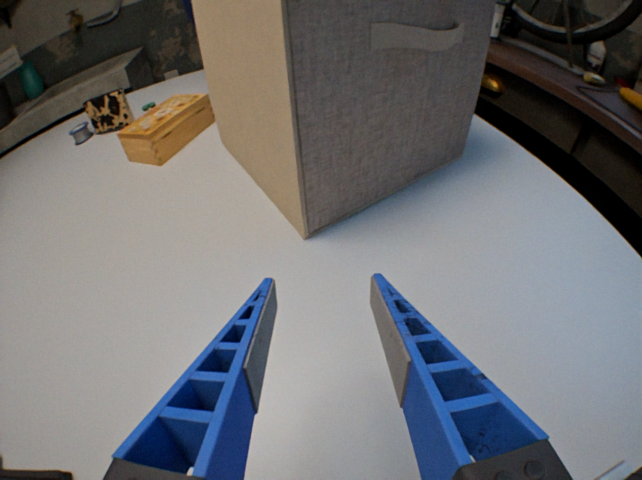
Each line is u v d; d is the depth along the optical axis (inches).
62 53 34.76
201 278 10.95
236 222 12.93
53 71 35.98
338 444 7.02
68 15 30.41
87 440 6.44
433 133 12.64
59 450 5.93
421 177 14.49
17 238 13.18
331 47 7.11
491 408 2.13
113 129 22.29
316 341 9.19
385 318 4.02
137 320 9.68
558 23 27.65
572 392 7.00
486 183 14.35
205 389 2.65
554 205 13.16
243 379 2.85
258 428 7.35
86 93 28.54
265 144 10.91
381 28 7.40
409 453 6.69
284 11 5.70
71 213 14.31
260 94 9.10
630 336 7.77
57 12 28.63
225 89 12.18
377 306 4.62
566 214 12.68
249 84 9.50
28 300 10.05
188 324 9.62
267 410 7.72
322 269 11.08
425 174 14.54
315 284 10.64
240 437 2.46
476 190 13.96
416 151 12.76
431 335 3.25
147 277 11.02
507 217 12.61
